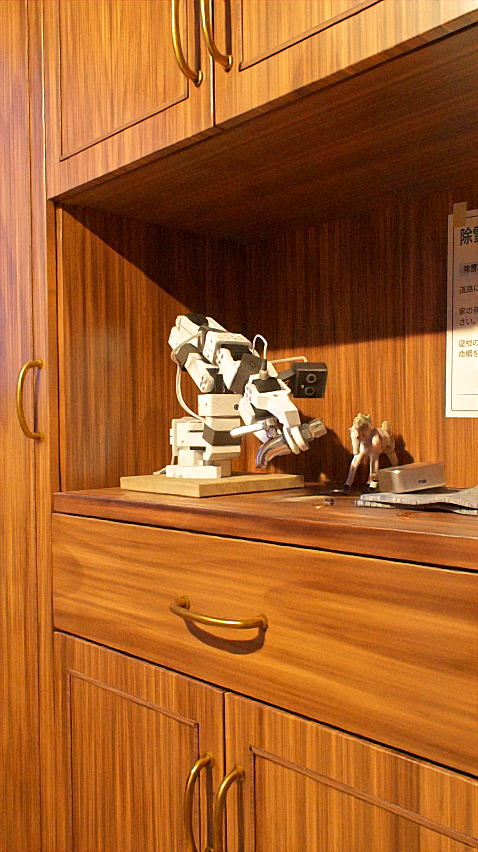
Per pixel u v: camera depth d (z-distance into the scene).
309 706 0.679
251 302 1.247
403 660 0.606
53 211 1.012
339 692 0.654
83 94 0.933
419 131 0.779
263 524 0.715
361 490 0.953
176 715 0.812
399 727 0.610
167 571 0.824
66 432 1.009
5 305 1.087
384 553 0.616
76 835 0.966
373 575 0.626
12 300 1.072
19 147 1.051
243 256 1.255
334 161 0.864
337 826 0.657
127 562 0.878
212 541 0.771
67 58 0.959
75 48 0.945
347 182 0.940
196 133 0.781
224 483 0.913
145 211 1.053
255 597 0.727
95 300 1.045
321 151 0.831
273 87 0.701
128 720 0.880
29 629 1.048
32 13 1.021
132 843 0.878
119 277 1.074
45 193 1.004
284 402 0.838
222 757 0.764
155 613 0.841
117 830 0.899
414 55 0.617
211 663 0.774
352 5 0.635
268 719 0.716
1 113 1.089
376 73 0.647
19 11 1.047
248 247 1.251
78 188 0.953
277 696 0.707
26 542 1.051
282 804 0.704
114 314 1.067
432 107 0.719
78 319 1.025
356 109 0.721
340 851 0.655
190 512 0.792
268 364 0.932
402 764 0.608
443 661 0.580
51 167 0.990
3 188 1.087
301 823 0.687
